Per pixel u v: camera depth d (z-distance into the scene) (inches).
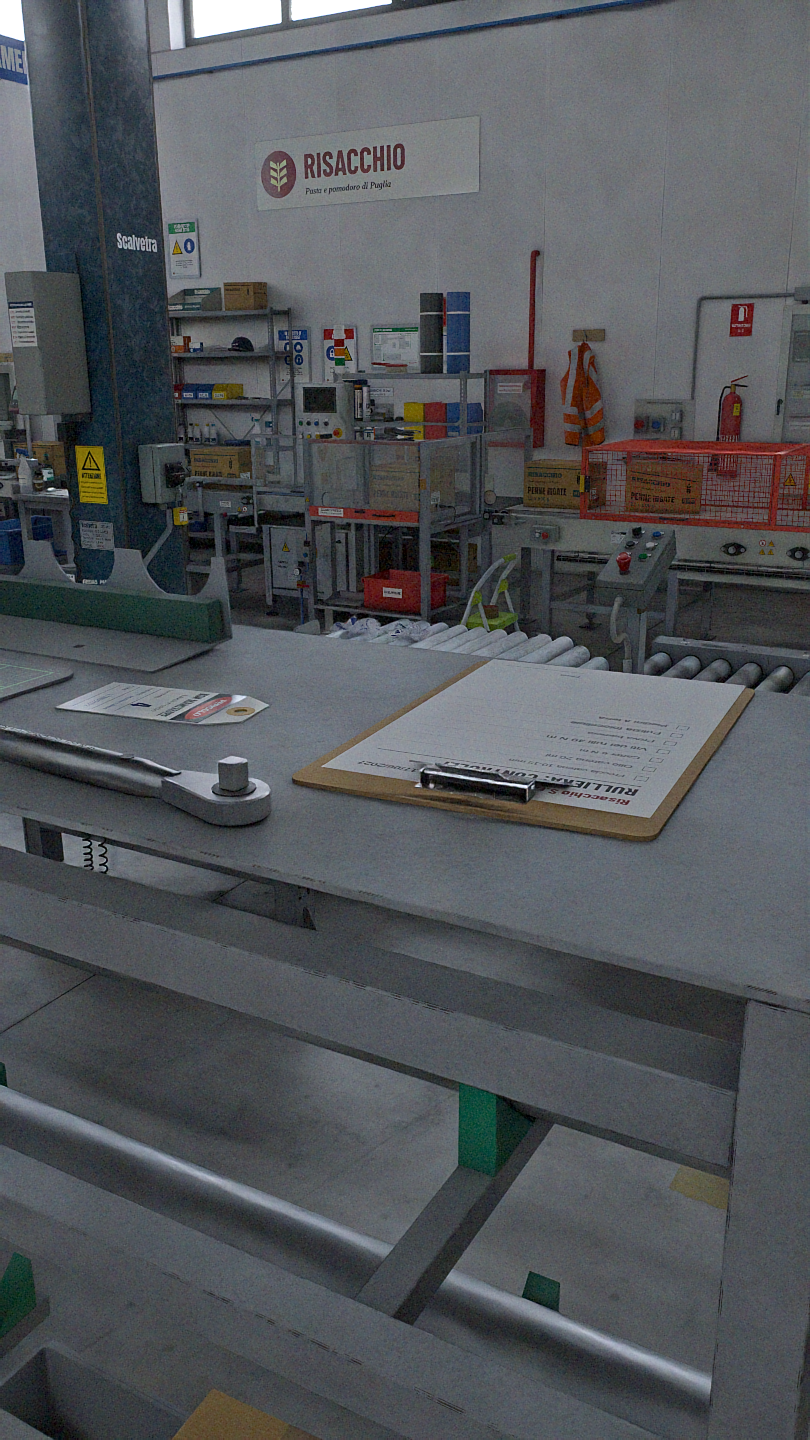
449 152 336.21
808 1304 20.03
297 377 381.97
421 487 238.15
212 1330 28.95
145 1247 30.09
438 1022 22.64
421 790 27.28
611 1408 35.24
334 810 26.46
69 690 36.29
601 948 20.19
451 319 294.78
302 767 29.25
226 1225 42.37
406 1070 35.61
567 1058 21.36
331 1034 24.16
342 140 351.54
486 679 36.52
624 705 33.67
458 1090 34.98
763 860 23.61
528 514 256.08
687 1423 34.31
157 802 27.05
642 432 327.93
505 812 25.92
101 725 32.79
